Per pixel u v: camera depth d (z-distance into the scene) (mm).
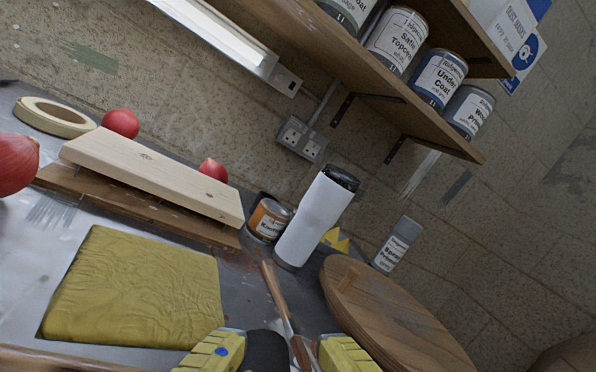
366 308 472
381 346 389
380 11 765
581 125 1194
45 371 169
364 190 989
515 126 1088
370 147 934
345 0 506
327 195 498
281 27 653
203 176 568
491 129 1058
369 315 454
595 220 1039
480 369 1125
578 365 841
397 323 488
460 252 1262
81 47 628
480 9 751
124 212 397
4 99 500
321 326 432
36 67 620
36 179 349
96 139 438
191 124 752
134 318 260
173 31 667
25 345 202
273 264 521
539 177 1236
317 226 512
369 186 989
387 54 575
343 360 142
